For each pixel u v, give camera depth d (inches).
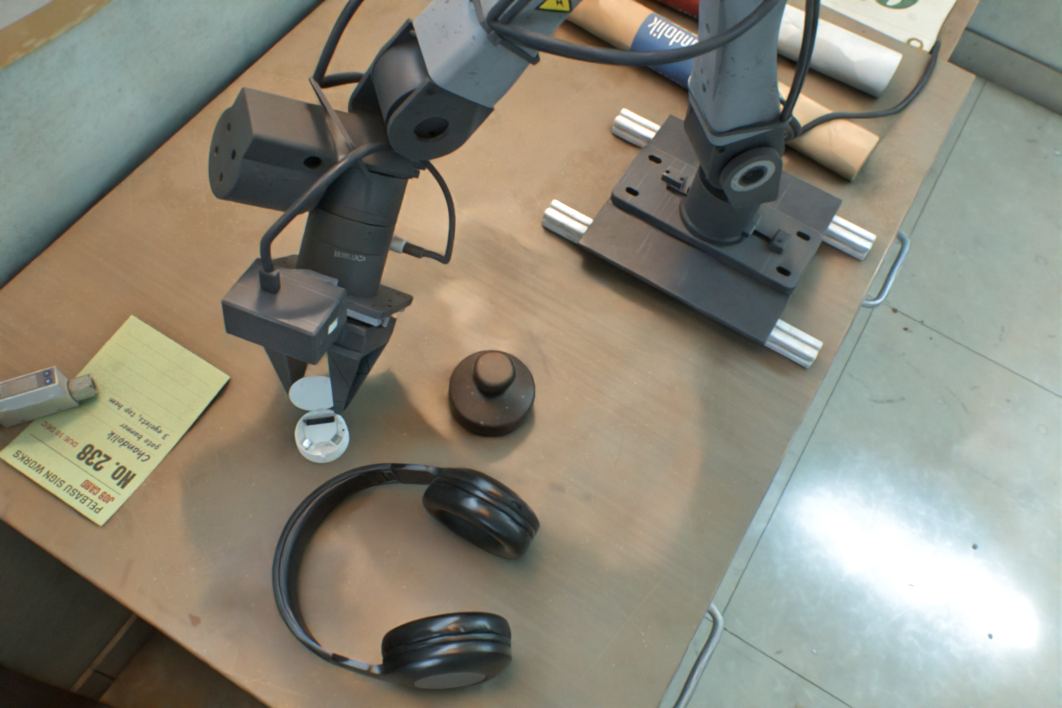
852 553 63.95
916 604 62.63
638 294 32.11
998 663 61.22
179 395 28.42
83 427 27.83
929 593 63.10
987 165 82.91
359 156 21.64
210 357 29.38
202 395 28.46
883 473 67.14
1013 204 80.96
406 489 27.90
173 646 56.79
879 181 35.72
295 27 36.69
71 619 47.41
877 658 60.61
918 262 76.83
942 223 79.12
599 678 25.79
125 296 30.14
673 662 26.20
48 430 27.69
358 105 24.05
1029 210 80.80
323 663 25.28
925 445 68.58
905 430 69.03
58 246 30.80
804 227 32.41
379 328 25.81
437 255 25.72
